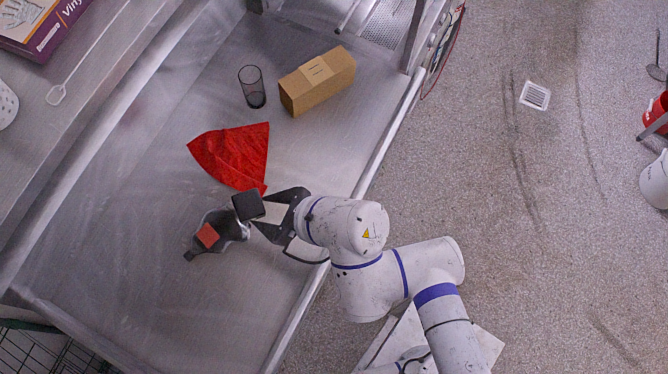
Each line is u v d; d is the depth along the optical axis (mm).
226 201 1357
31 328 1216
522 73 2564
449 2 1807
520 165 2362
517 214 2268
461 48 2612
